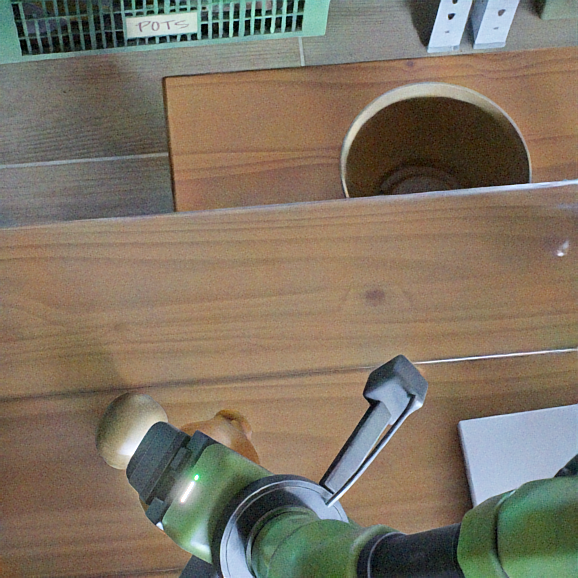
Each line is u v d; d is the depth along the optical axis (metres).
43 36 1.996
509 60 1.602
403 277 1.157
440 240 1.167
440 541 0.714
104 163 2.007
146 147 2.016
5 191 1.990
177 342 1.135
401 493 1.106
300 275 1.154
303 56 2.065
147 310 1.141
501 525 0.670
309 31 2.062
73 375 1.124
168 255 1.155
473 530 0.687
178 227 1.162
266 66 2.057
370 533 0.761
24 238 1.155
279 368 1.131
